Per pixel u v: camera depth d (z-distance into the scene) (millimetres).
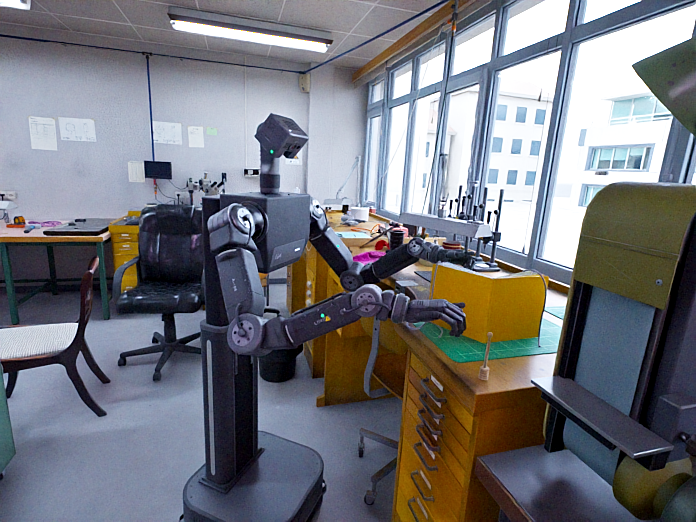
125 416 2116
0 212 3676
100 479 1696
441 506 959
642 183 584
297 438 2018
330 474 1793
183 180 4066
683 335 521
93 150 3774
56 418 2070
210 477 1395
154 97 3816
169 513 1552
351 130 4449
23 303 3607
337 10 2716
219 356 1270
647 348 551
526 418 843
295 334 842
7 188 3648
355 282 1430
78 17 3132
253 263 978
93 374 2504
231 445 1377
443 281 1081
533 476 714
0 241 2946
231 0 2647
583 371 649
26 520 1489
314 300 2481
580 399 610
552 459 760
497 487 701
